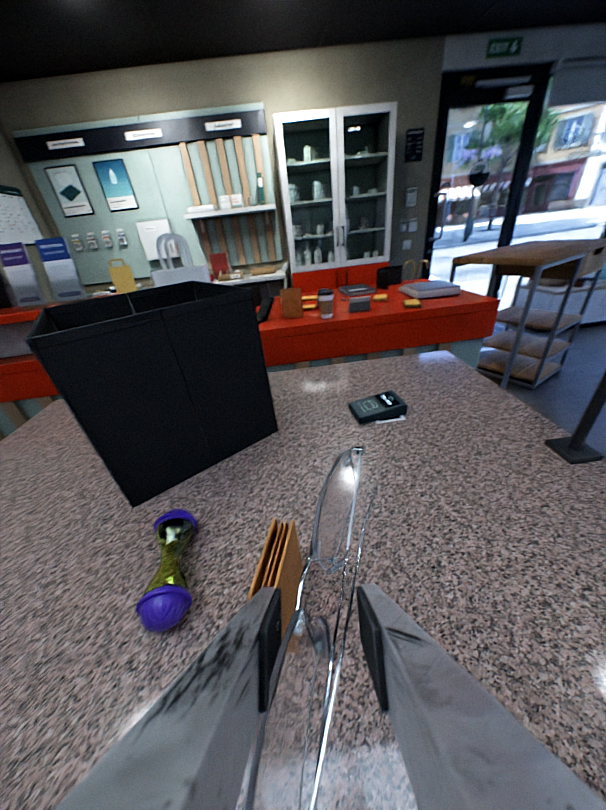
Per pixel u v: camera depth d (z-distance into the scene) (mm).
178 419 509
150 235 2649
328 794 230
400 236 2944
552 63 2387
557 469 491
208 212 2471
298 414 728
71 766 257
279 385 880
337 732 259
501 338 2409
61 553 450
